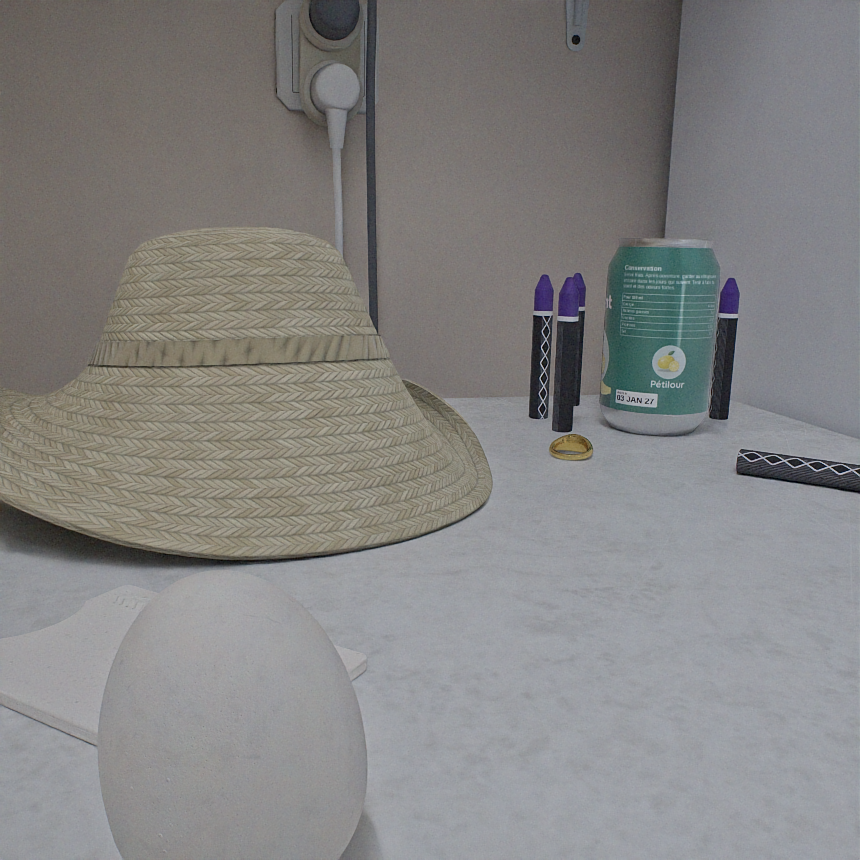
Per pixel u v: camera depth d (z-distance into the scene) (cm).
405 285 76.3
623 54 76.7
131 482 30.1
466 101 74.1
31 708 19.6
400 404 35.7
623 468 43.3
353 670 21.6
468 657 23.1
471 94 74.1
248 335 32.6
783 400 59.9
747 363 63.8
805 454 47.1
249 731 12.3
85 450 31.6
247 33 68.7
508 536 32.8
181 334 33.0
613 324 50.7
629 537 33.0
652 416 50.0
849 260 53.2
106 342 35.4
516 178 76.7
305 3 65.6
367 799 17.1
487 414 56.4
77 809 16.7
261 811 12.3
